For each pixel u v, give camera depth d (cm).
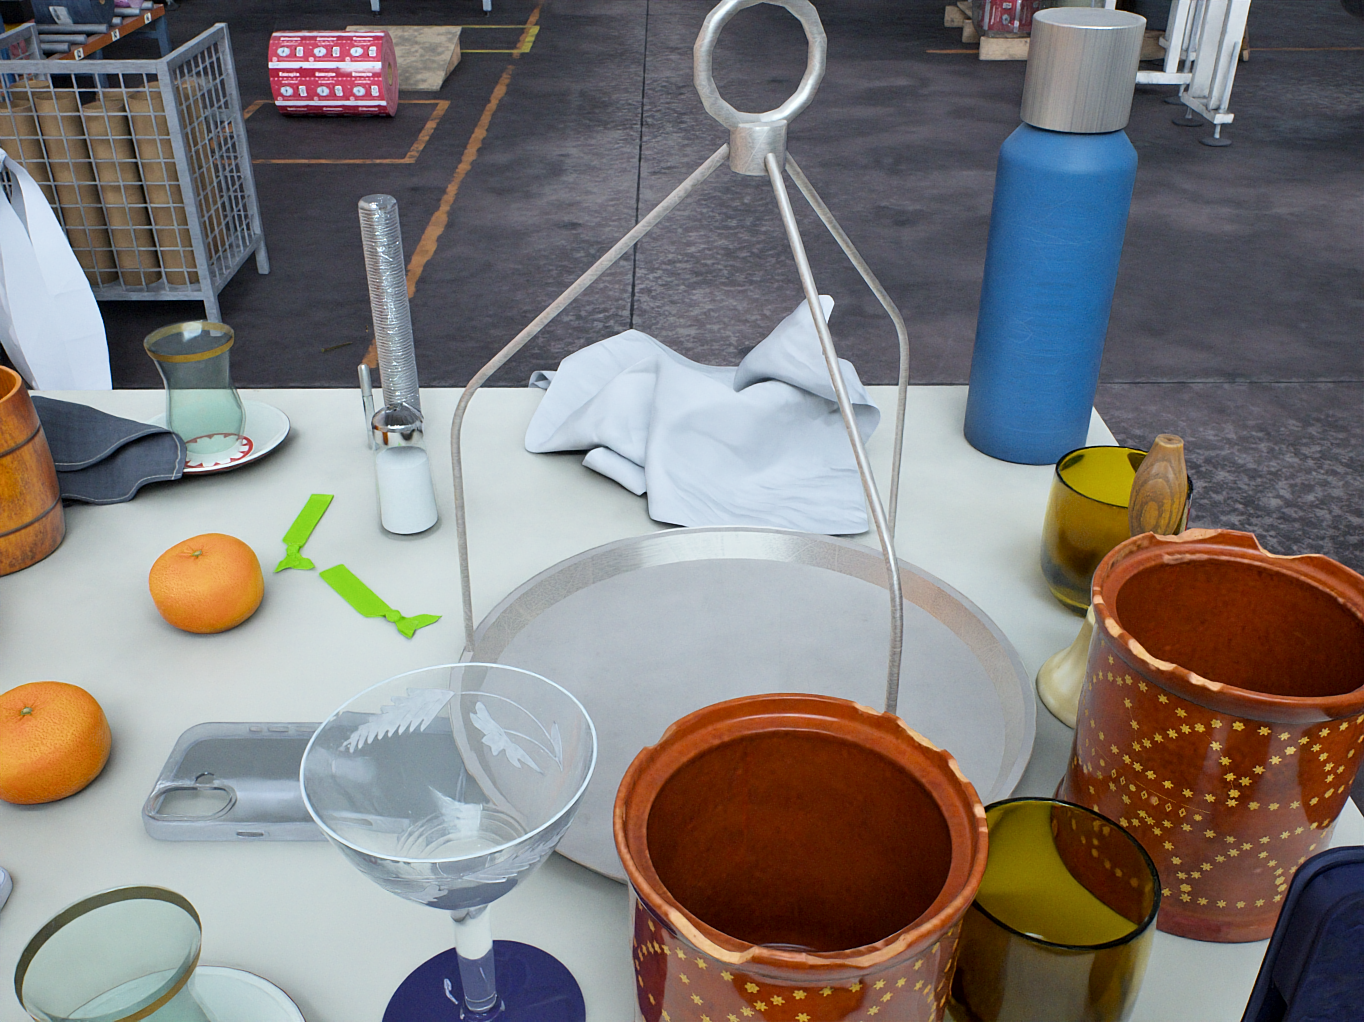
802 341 84.0
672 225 369.6
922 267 340.2
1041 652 73.2
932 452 94.0
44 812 62.0
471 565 80.9
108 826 61.2
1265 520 228.9
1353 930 36.2
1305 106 495.2
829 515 84.9
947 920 39.2
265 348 293.2
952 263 342.9
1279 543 222.3
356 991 53.2
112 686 70.4
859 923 52.2
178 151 276.7
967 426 95.0
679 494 84.2
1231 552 58.7
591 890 57.9
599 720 67.6
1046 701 68.9
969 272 337.0
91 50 484.1
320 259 344.2
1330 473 243.9
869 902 51.2
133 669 71.7
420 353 291.0
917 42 601.1
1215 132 446.5
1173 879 54.8
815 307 50.9
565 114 481.2
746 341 297.4
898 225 370.1
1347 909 35.6
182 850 59.9
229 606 73.2
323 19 647.8
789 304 317.3
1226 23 431.7
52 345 245.4
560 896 57.6
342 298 319.9
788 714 48.6
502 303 317.3
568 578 77.3
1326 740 50.0
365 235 87.1
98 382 253.4
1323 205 387.5
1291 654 58.8
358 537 83.7
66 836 60.7
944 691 69.7
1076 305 85.9
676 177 410.9
